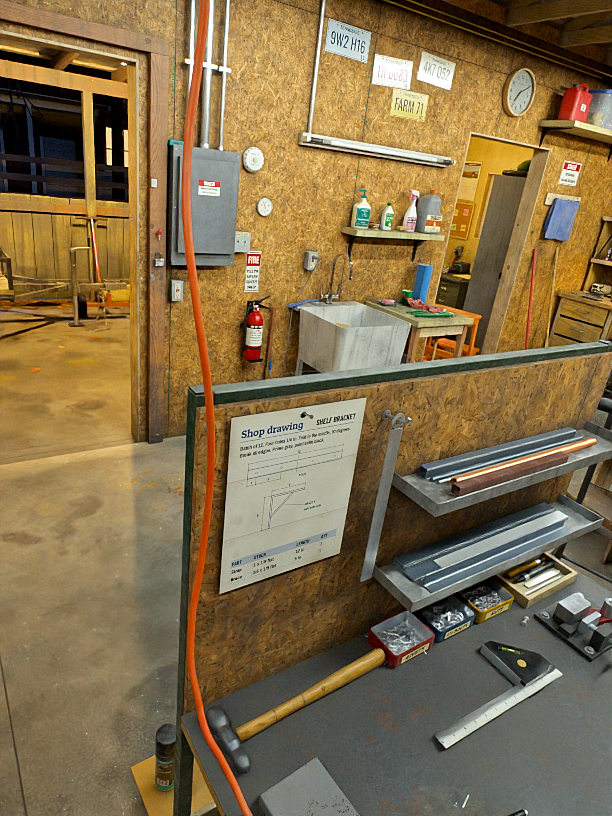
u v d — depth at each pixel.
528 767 0.839
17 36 2.300
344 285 3.764
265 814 0.731
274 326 3.586
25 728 1.671
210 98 2.756
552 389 1.066
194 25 2.591
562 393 1.094
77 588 2.220
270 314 3.532
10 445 3.180
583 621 1.078
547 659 1.042
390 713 0.897
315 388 0.746
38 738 1.648
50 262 6.012
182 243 2.904
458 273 6.558
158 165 2.766
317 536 0.848
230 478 0.706
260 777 0.779
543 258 4.849
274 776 0.783
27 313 5.589
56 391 3.936
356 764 0.812
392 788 0.786
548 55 3.937
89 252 6.105
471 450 0.997
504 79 3.806
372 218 3.667
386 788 0.785
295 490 0.781
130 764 1.609
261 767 0.792
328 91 3.142
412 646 1.029
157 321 3.093
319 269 3.599
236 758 0.775
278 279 3.460
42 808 1.477
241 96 2.891
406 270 4.020
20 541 2.438
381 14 3.131
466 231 6.660
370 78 3.252
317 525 0.837
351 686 0.936
